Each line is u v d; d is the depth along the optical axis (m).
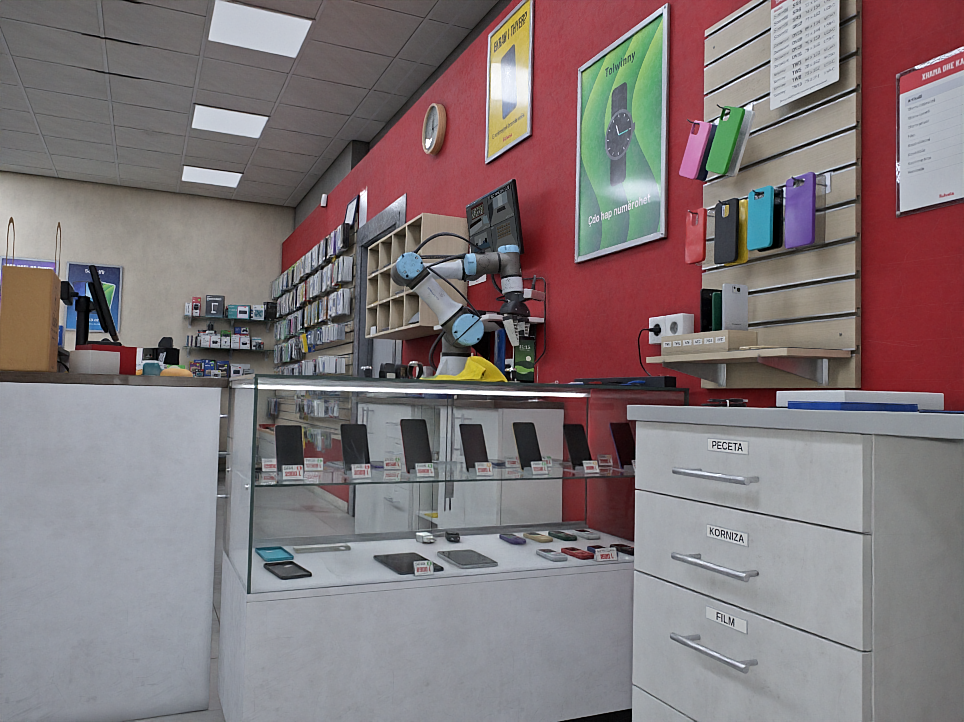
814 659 1.038
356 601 1.787
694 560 1.205
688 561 1.216
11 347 2.022
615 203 2.647
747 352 1.747
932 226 1.580
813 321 1.825
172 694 2.135
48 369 2.060
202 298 8.821
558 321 2.992
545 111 3.161
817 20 1.812
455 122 4.097
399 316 4.207
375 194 5.497
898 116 1.662
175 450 2.158
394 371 2.175
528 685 1.969
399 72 5.376
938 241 1.566
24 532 1.998
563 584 2.021
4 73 5.547
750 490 1.159
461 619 1.897
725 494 1.208
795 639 1.069
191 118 6.341
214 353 8.858
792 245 1.775
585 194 2.831
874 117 1.717
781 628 1.093
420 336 4.413
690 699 1.264
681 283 2.313
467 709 1.896
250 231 9.070
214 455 2.201
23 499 2.000
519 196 3.352
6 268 2.022
